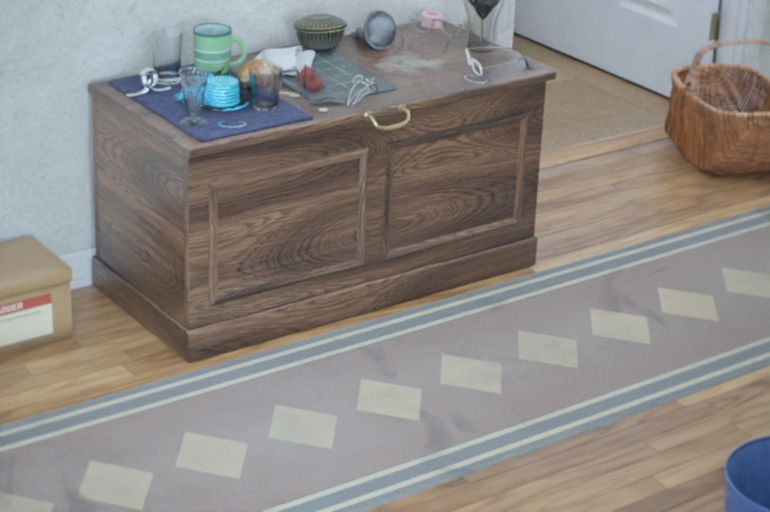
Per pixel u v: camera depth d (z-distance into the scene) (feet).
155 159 13.236
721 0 18.562
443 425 12.802
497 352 13.804
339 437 12.601
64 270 13.496
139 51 14.093
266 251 13.536
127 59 14.057
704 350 13.954
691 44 18.475
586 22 19.635
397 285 14.390
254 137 12.991
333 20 14.465
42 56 13.611
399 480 12.134
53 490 11.836
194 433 12.567
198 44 13.836
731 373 13.638
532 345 13.926
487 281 14.915
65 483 11.919
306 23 14.434
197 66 13.935
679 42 18.603
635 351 13.900
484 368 13.571
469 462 12.372
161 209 13.330
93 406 12.835
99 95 13.677
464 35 15.166
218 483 12.008
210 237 13.175
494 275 14.976
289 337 13.910
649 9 18.861
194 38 13.857
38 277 13.380
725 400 13.284
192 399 12.986
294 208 13.541
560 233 15.820
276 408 12.922
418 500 11.941
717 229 16.006
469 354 13.759
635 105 18.755
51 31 13.577
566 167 17.171
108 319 14.052
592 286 14.885
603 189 16.733
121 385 13.141
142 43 14.082
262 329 13.755
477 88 14.052
